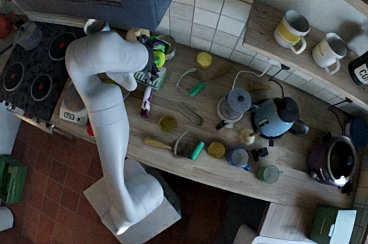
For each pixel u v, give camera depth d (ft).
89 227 5.375
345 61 1.783
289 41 1.627
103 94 1.036
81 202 5.521
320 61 1.664
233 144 3.045
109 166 1.165
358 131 2.895
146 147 2.988
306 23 1.509
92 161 5.788
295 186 2.947
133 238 3.242
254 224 3.338
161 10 1.415
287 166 3.007
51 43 3.259
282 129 2.655
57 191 5.534
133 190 1.318
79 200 5.533
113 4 1.276
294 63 1.725
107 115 1.069
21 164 5.435
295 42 1.628
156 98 3.133
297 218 2.842
